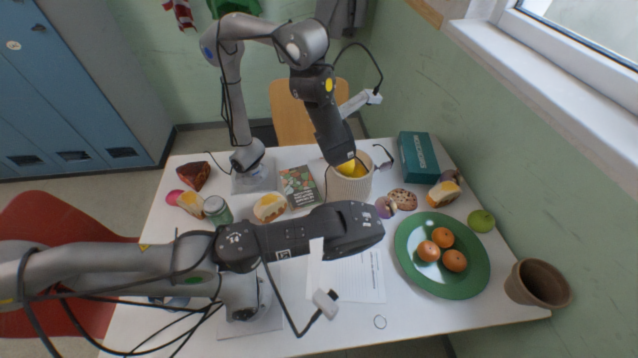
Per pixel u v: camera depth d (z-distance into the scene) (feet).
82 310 2.752
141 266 1.142
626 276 1.602
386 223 2.561
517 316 2.015
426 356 3.803
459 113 3.037
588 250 1.802
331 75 1.490
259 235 1.282
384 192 2.815
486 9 2.765
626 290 1.609
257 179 2.817
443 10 3.153
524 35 2.345
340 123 1.782
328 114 1.642
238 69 1.904
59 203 2.754
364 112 6.927
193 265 1.142
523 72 2.020
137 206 5.548
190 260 1.193
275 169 3.010
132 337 1.921
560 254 2.001
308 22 1.317
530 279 2.099
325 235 1.285
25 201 2.477
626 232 1.581
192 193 2.447
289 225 1.322
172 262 1.166
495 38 2.454
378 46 5.436
